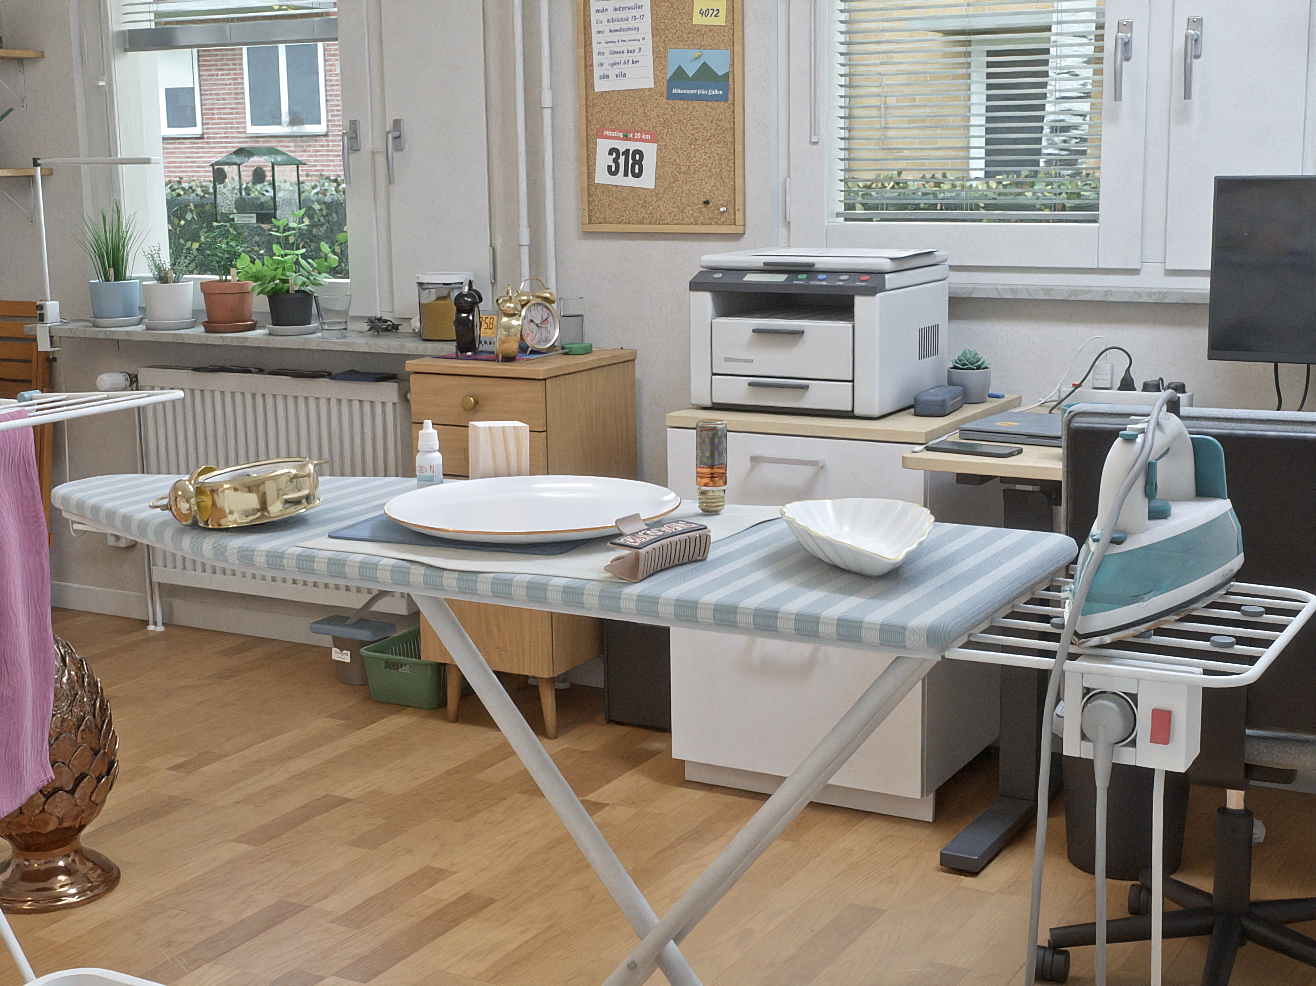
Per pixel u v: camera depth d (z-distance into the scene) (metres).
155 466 4.768
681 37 3.936
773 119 3.890
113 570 5.055
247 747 3.934
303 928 3.018
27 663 2.091
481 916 3.054
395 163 4.388
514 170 4.210
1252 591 1.532
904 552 1.432
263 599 4.806
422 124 4.331
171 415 4.711
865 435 3.306
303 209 4.453
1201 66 3.457
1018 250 3.687
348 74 4.410
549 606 1.511
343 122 4.441
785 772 3.507
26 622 2.099
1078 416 2.441
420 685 4.164
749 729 3.529
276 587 4.635
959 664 3.498
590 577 1.494
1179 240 3.531
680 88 3.956
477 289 4.335
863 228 3.839
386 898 3.133
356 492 1.883
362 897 3.138
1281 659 2.390
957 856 3.183
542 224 4.198
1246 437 2.333
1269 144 3.422
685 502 1.799
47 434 4.986
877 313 3.336
